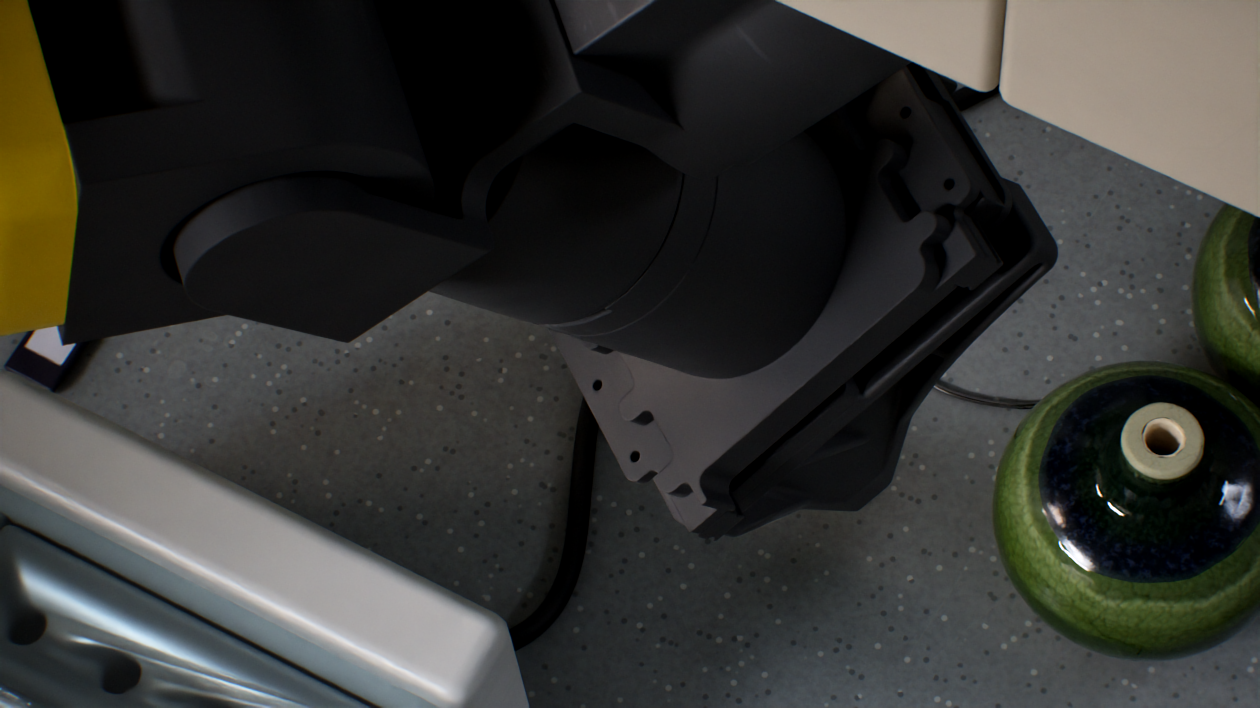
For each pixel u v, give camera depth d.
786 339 0.727
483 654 0.849
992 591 0.956
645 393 0.750
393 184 0.607
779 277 0.713
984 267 0.720
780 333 0.724
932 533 0.963
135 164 0.576
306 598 0.855
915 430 0.975
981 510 0.965
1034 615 0.953
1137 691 0.944
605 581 0.960
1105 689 0.944
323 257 0.609
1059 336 0.985
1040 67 0.372
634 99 0.629
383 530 0.968
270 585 0.857
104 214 0.584
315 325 0.632
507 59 0.625
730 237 0.697
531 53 0.623
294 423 0.981
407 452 0.977
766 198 0.705
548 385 0.984
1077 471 0.906
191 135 0.581
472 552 0.965
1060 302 0.989
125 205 0.583
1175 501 0.893
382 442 0.978
